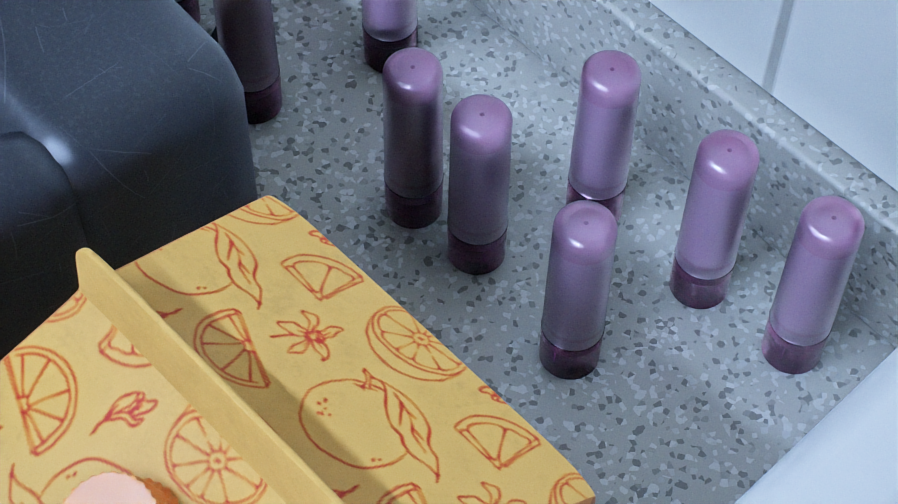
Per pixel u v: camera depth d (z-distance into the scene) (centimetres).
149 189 33.2
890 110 49.7
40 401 28.6
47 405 28.5
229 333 29.2
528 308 54.9
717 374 53.6
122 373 28.3
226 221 31.4
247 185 35.8
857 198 51.6
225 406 26.6
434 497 27.6
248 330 29.3
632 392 53.2
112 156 32.1
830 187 52.1
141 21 33.5
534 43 60.8
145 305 27.2
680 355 54.0
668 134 57.4
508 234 56.6
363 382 29.2
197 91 32.9
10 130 32.3
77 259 28.4
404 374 29.6
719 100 54.0
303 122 59.3
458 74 60.7
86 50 33.0
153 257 30.1
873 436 23.8
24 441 28.4
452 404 29.4
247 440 26.6
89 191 32.2
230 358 28.7
